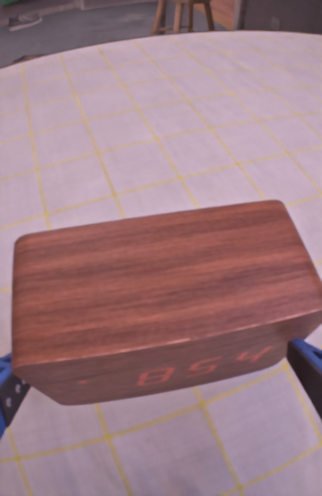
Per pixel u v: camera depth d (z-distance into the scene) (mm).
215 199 215
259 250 106
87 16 2415
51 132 254
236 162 235
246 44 368
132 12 2449
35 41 2108
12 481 118
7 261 186
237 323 92
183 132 254
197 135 252
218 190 219
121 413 142
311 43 398
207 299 96
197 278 100
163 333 90
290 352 113
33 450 129
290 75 324
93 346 88
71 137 249
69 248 105
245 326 92
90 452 131
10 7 2341
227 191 219
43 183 221
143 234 109
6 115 271
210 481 124
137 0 2588
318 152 247
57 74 312
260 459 129
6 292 175
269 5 1709
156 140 247
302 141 254
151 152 239
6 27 2425
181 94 287
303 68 339
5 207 209
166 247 106
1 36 2274
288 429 136
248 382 150
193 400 146
